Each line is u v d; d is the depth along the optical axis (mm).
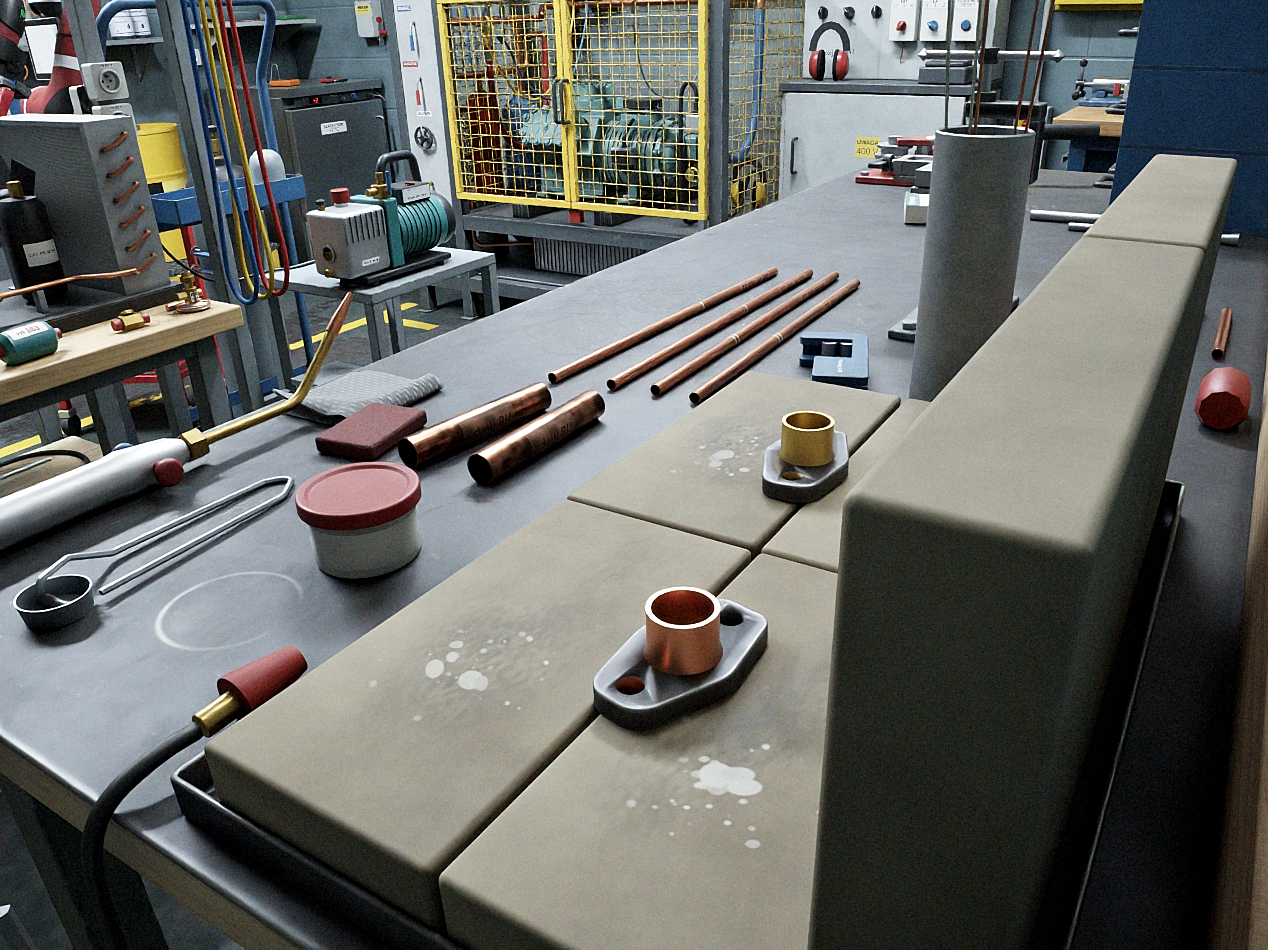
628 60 4164
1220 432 670
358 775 329
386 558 527
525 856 295
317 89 4597
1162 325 235
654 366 821
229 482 643
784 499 500
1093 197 1473
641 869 289
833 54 3483
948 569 154
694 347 868
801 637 393
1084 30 3217
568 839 301
